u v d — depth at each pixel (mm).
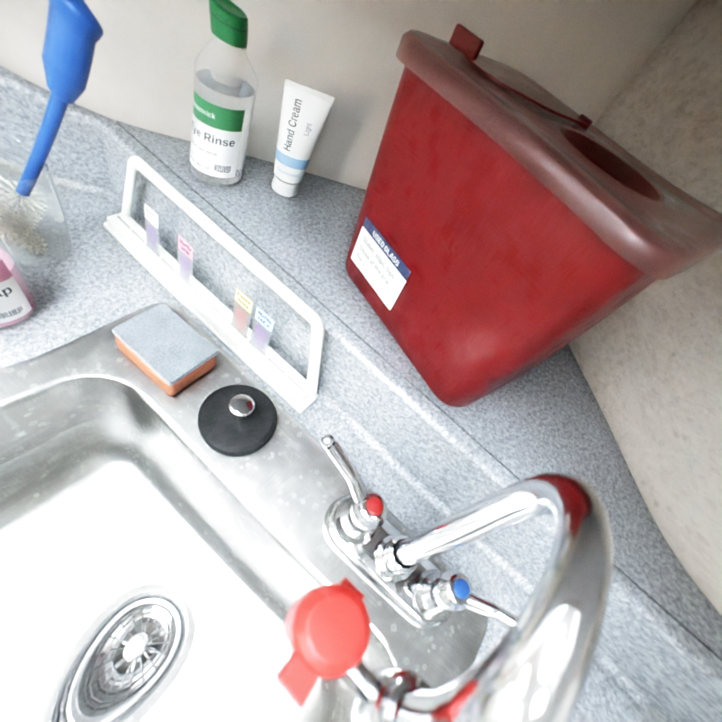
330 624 149
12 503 425
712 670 341
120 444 483
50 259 436
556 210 246
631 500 424
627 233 212
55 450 419
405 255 371
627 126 509
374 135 540
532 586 419
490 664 126
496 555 427
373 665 356
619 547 377
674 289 430
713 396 385
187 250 429
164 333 398
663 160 460
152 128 490
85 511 460
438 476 419
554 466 409
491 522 239
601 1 457
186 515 490
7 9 423
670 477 411
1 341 366
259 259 424
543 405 461
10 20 427
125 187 457
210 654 429
